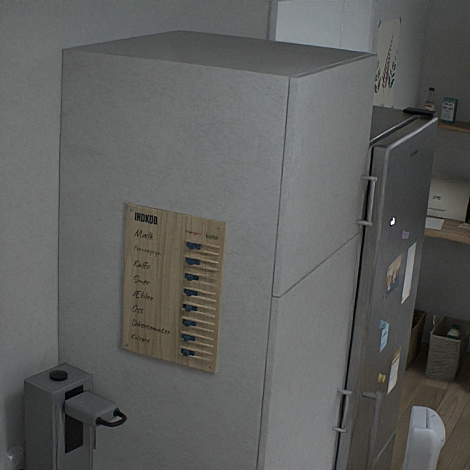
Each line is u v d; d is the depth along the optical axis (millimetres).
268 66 2239
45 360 2535
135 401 2516
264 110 2156
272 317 2285
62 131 2394
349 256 2733
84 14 2389
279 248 2231
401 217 2981
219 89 2188
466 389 5466
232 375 2371
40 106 2301
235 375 2367
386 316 3051
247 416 2384
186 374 2427
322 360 2689
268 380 2334
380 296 2927
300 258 2348
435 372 5562
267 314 2286
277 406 2408
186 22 2887
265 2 3389
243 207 2240
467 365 5776
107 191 2383
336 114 2393
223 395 2397
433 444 4251
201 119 2226
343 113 2442
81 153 2387
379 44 4749
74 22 2357
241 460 2426
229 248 2283
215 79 2185
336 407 2928
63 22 2314
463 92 5581
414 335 5623
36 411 2317
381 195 2742
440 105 5660
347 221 2650
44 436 2321
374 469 3364
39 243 2411
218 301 2320
